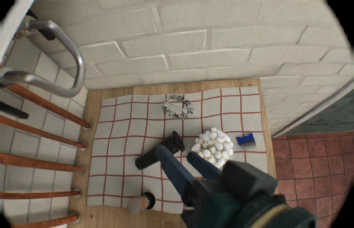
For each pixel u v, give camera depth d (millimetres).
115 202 480
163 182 479
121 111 580
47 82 172
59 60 473
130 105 582
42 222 357
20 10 96
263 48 421
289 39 383
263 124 487
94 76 561
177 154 499
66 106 519
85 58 469
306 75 525
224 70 522
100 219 471
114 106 591
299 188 1158
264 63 483
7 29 88
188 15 340
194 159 245
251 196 117
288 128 1069
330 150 1197
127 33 387
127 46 429
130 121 561
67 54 450
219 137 416
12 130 339
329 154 1189
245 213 106
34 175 389
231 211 106
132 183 492
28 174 371
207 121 518
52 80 463
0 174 298
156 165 498
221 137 415
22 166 329
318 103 724
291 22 338
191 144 502
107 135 558
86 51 442
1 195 264
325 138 1235
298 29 351
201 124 518
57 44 412
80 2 305
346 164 1131
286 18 328
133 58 477
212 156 413
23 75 150
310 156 1217
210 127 510
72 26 360
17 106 354
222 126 505
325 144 1221
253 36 384
